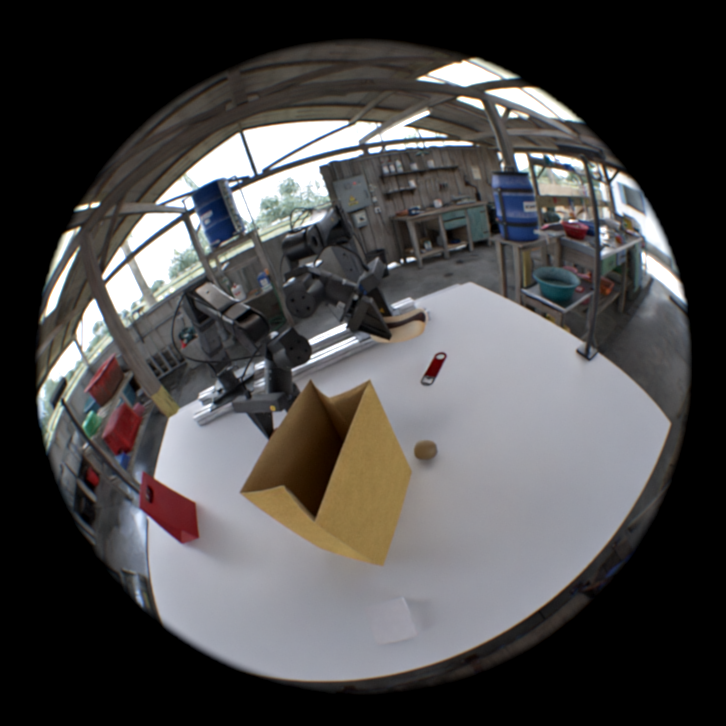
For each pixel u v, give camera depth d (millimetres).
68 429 1894
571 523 305
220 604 325
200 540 478
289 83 714
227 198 2489
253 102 738
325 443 466
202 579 381
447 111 2407
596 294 475
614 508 263
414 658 199
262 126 2642
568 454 417
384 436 407
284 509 304
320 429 452
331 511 259
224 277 2979
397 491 445
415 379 744
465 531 390
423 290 3345
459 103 1978
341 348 903
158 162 718
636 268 1641
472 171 3856
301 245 463
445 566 349
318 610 323
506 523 371
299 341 509
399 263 4495
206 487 620
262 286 3496
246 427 783
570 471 387
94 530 1241
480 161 3762
